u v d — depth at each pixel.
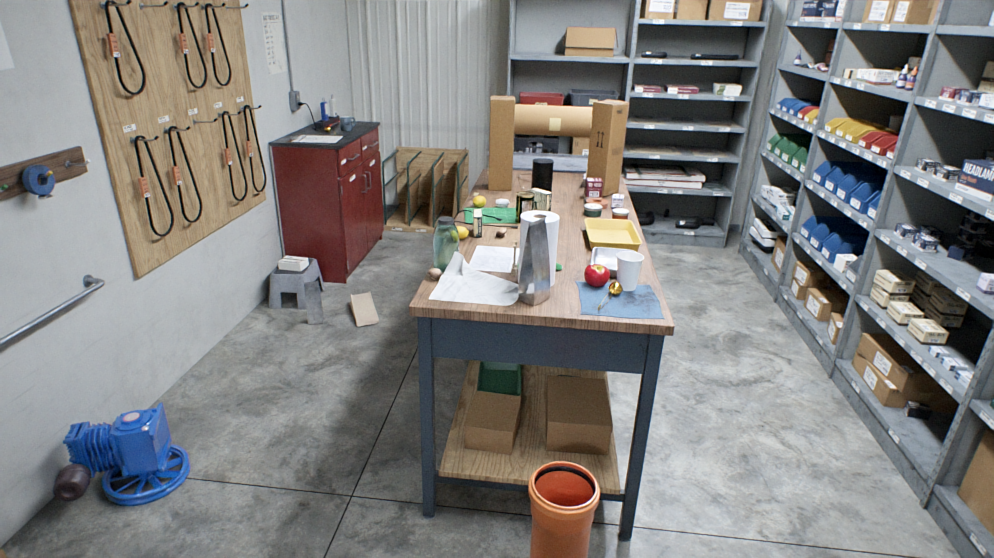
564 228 2.528
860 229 3.516
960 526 2.130
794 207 4.137
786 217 3.990
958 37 2.462
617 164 2.957
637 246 2.260
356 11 4.961
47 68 2.124
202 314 3.190
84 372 2.394
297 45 4.104
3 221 1.994
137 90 2.552
